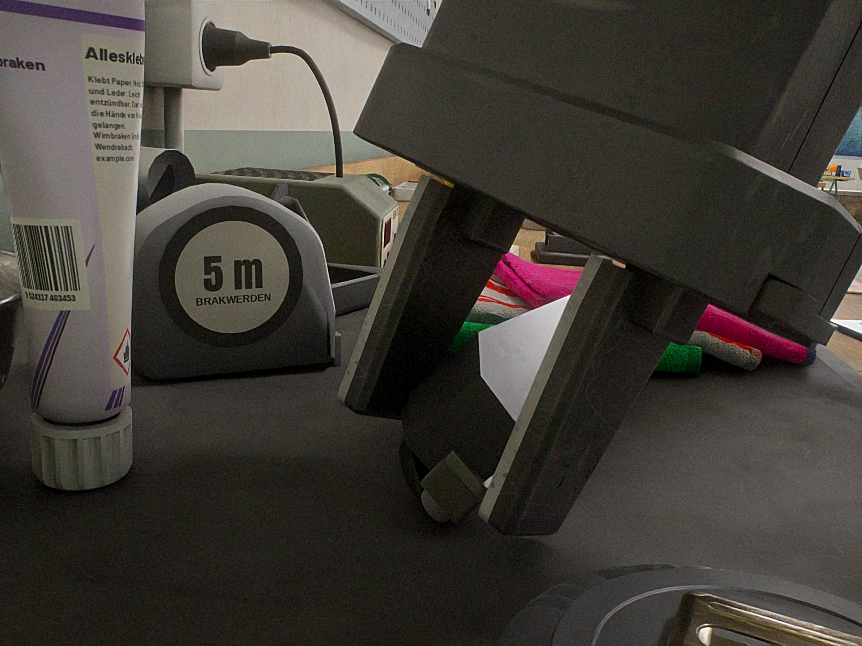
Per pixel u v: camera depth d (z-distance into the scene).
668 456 0.244
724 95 0.143
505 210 0.197
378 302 0.202
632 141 0.149
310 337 0.296
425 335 0.208
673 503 0.213
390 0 1.545
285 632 0.149
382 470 0.221
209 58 0.686
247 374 0.294
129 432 0.204
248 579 0.165
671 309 0.161
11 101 0.175
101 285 0.189
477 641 0.150
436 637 0.151
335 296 0.380
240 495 0.201
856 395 0.318
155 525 0.184
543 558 0.181
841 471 0.242
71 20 0.182
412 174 2.006
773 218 0.139
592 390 0.168
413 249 0.196
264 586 0.163
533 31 0.172
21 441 0.225
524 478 0.169
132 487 0.202
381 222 0.634
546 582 0.171
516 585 0.169
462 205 0.197
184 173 0.438
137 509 0.191
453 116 0.178
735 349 0.332
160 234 0.265
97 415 0.194
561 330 0.165
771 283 0.141
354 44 1.404
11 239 0.530
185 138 0.773
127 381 0.200
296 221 0.285
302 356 0.297
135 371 0.289
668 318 0.161
